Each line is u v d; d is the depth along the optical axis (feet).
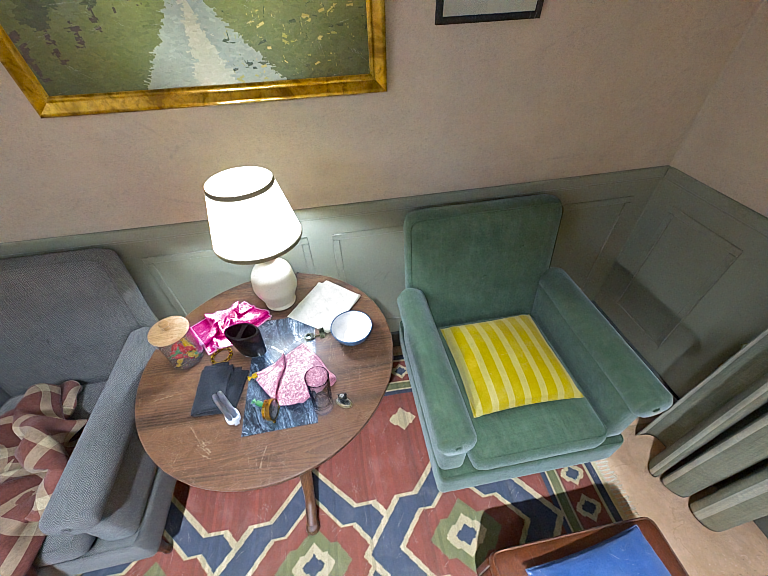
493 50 3.561
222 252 3.269
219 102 3.360
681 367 5.220
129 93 3.213
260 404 3.212
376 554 4.337
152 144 3.594
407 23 3.278
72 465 3.166
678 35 3.790
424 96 3.741
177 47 3.055
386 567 4.243
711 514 4.280
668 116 4.428
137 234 4.181
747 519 3.968
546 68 3.772
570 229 5.463
